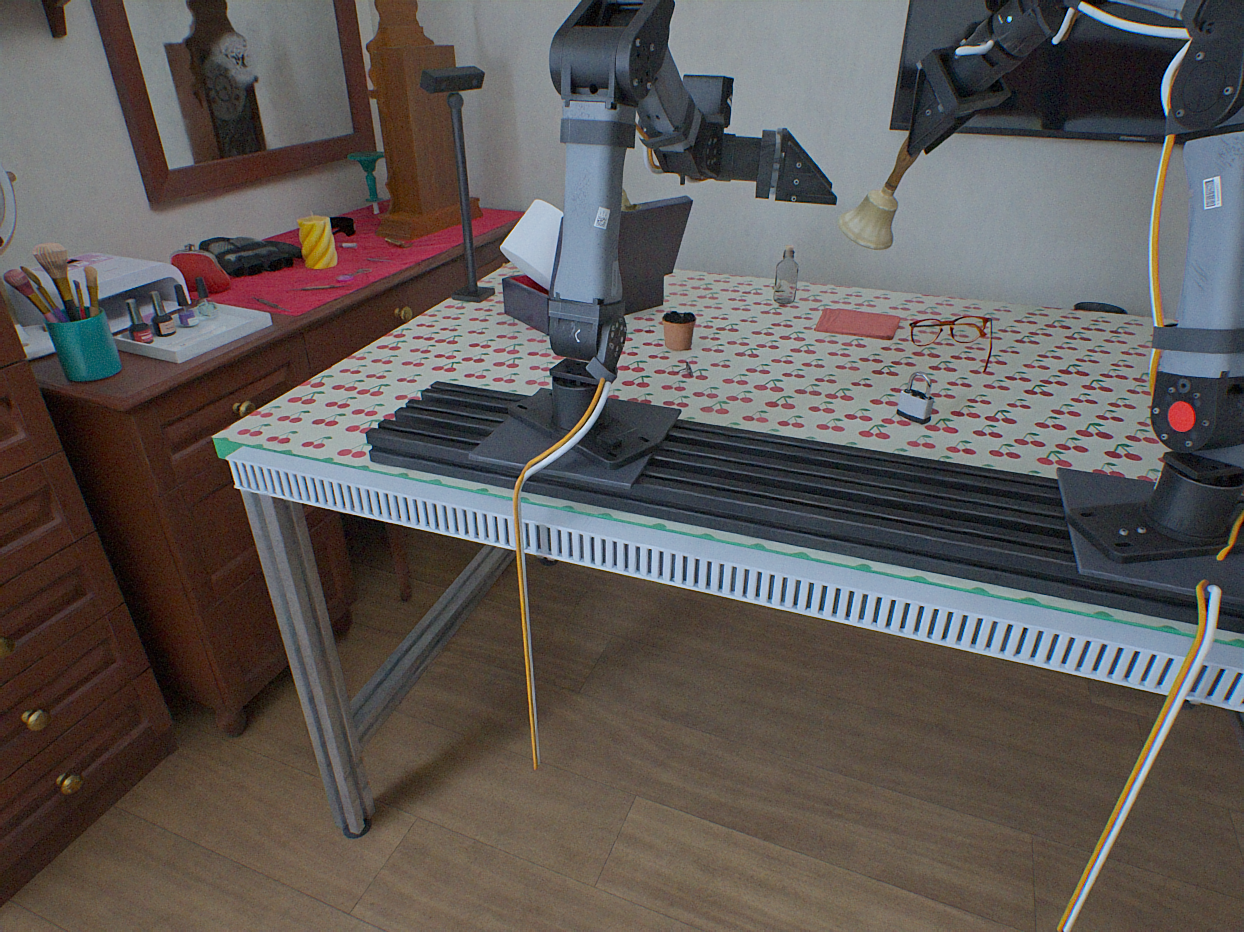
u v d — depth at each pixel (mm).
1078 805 1446
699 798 1459
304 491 938
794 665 1753
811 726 1604
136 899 1293
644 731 1593
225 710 1516
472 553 2111
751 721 1616
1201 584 647
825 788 1477
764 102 1907
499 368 1182
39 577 1212
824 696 1674
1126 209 1730
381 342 1273
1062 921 814
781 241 2045
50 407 1263
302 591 1118
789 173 1027
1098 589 709
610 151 776
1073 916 806
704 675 1726
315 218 1723
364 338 1654
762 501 790
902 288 1985
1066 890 1307
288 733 1588
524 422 921
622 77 743
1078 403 1079
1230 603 671
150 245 1711
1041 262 1841
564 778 1496
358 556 2099
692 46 1909
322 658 1207
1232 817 1425
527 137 2175
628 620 1881
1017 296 1894
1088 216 1763
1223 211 633
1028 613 710
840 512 784
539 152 2182
